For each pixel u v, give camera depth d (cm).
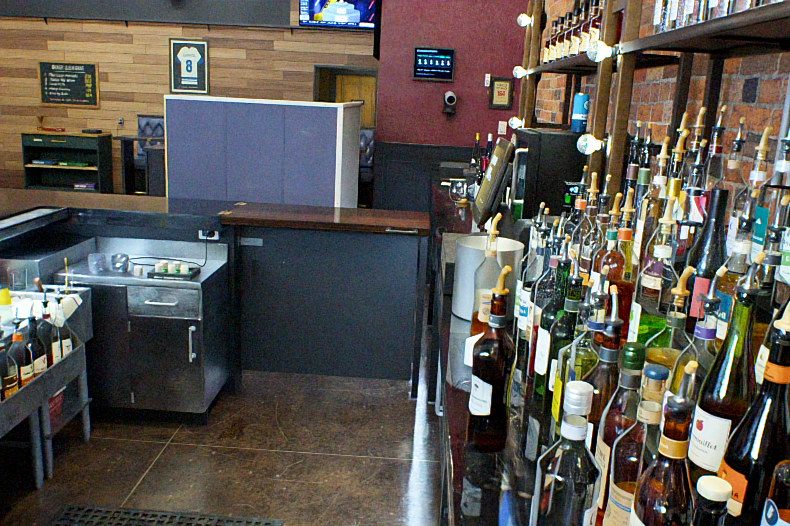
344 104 526.2
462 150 648.7
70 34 1007.7
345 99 1211.8
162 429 345.2
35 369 257.3
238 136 526.2
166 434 340.5
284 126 523.1
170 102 521.8
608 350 107.9
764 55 178.5
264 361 394.7
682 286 117.6
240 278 383.4
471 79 635.2
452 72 628.6
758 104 180.5
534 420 138.9
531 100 380.2
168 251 370.1
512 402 146.7
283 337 390.8
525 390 153.2
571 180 265.1
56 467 305.3
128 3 996.5
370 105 1212.8
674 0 174.6
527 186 266.7
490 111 641.5
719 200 135.4
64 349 277.0
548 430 134.9
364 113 1216.4
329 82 1197.1
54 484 292.3
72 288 314.8
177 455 321.8
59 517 268.8
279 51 1003.8
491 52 628.9
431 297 517.2
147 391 340.8
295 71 1009.8
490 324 122.2
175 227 340.9
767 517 77.1
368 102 1211.7
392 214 369.5
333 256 378.6
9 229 292.1
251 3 991.1
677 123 223.4
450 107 629.0
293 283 383.0
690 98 228.0
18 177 1061.5
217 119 523.7
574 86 379.1
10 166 1057.8
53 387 262.5
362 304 384.6
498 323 121.5
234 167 532.0
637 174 191.5
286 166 530.5
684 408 76.9
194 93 1019.7
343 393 399.1
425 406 388.1
